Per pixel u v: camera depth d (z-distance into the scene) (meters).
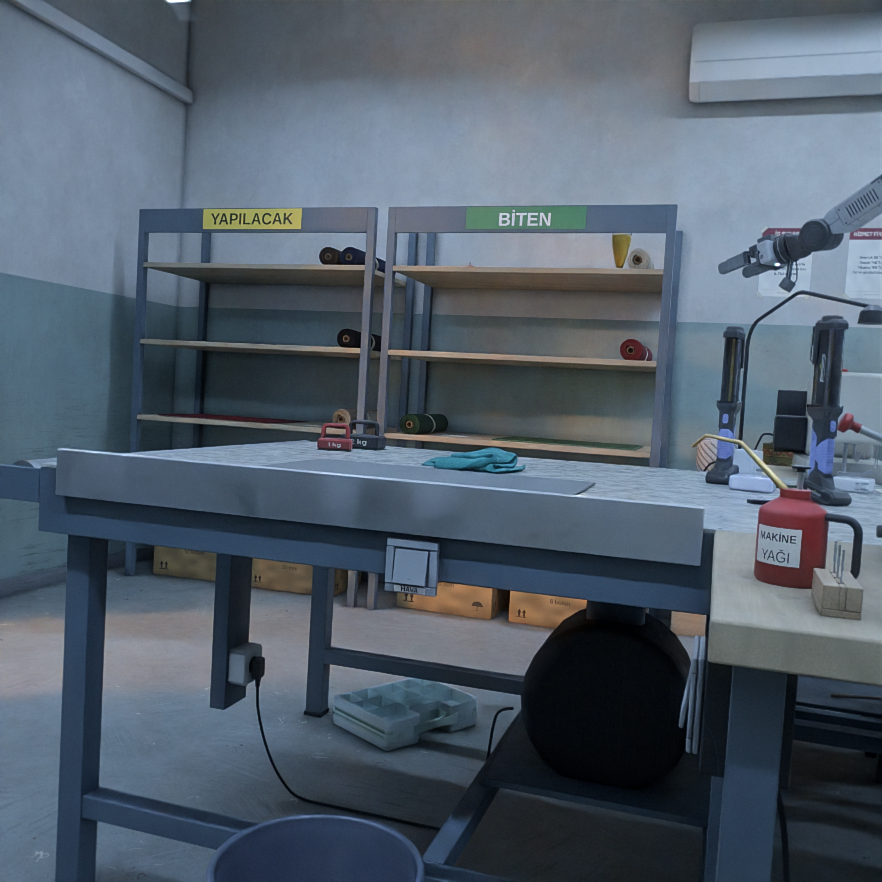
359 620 3.663
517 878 1.765
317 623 2.556
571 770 1.744
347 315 4.443
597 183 4.045
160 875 1.701
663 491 1.690
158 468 1.441
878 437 1.086
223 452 1.999
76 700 1.577
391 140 4.343
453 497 1.289
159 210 4.110
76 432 4.062
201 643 3.214
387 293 3.778
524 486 1.571
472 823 1.600
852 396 2.143
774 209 3.819
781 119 3.799
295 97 4.493
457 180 4.247
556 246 4.111
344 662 2.534
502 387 4.211
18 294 3.671
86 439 4.130
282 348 3.938
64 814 1.593
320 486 1.354
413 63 4.295
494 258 4.203
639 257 3.501
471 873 1.404
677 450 3.974
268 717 2.539
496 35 4.166
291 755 2.288
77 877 1.589
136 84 4.287
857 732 2.138
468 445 4.272
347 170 4.419
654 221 3.432
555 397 4.135
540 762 1.814
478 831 1.946
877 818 2.125
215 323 4.675
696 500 1.560
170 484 1.435
